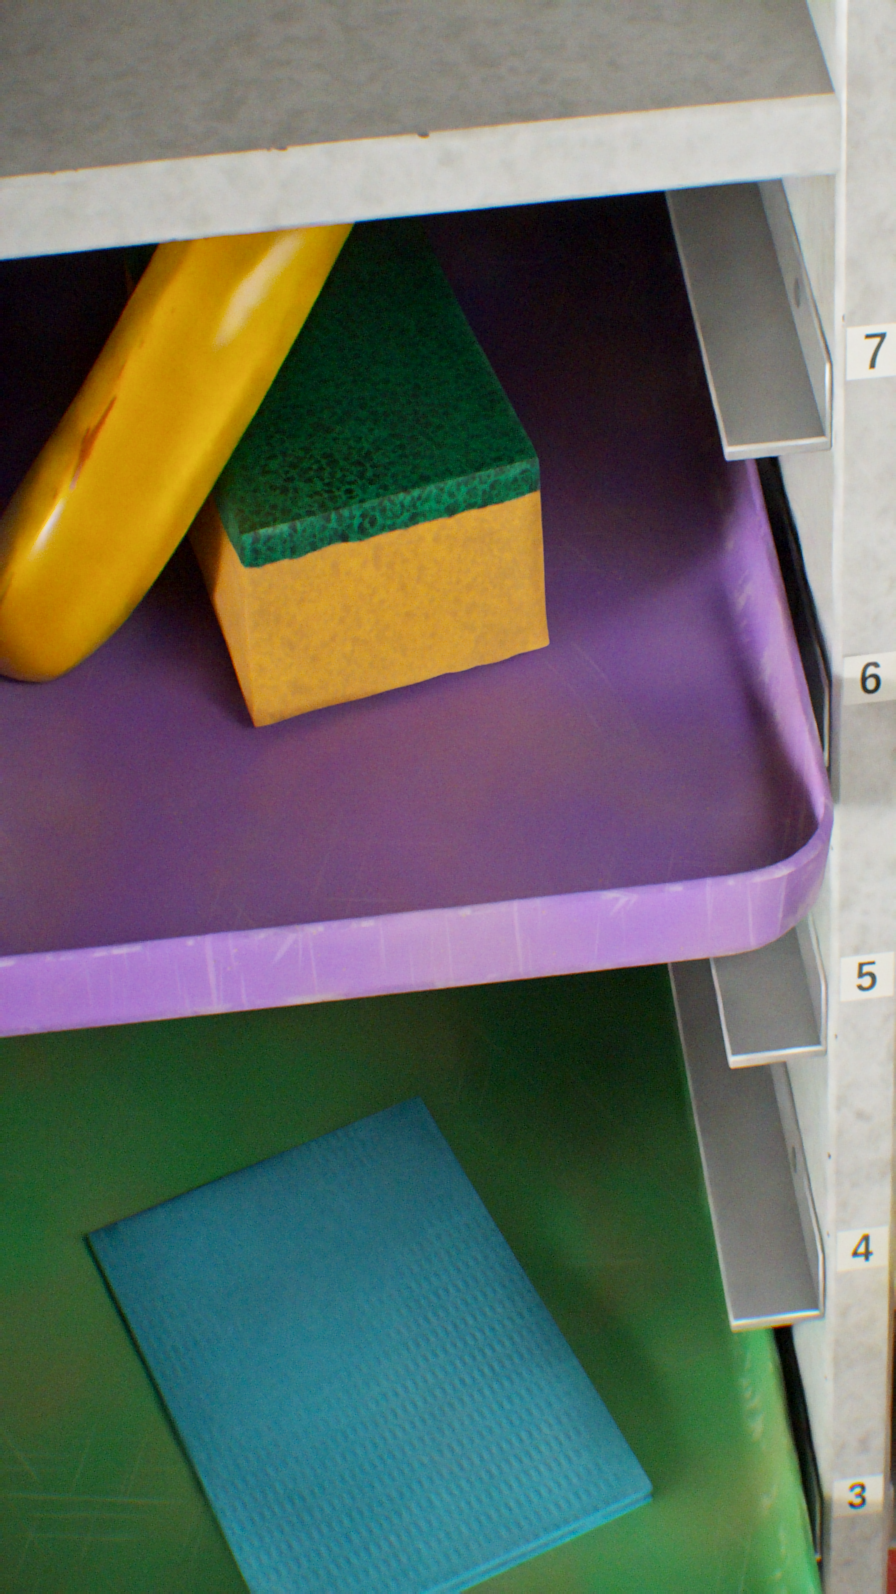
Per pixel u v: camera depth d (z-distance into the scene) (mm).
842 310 817
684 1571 984
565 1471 1008
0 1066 1144
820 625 876
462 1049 1145
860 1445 972
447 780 865
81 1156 1113
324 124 791
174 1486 1012
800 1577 967
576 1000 1161
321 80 806
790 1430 996
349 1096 1130
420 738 878
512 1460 1011
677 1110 1121
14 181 779
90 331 1022
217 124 793
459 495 871
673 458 965
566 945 808
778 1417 1001
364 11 831
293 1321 1054
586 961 812
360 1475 1009
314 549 864
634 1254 1075
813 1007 925
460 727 881
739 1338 1046
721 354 863
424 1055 1143
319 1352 1045
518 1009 1158
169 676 899
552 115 791
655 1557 988
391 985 809
